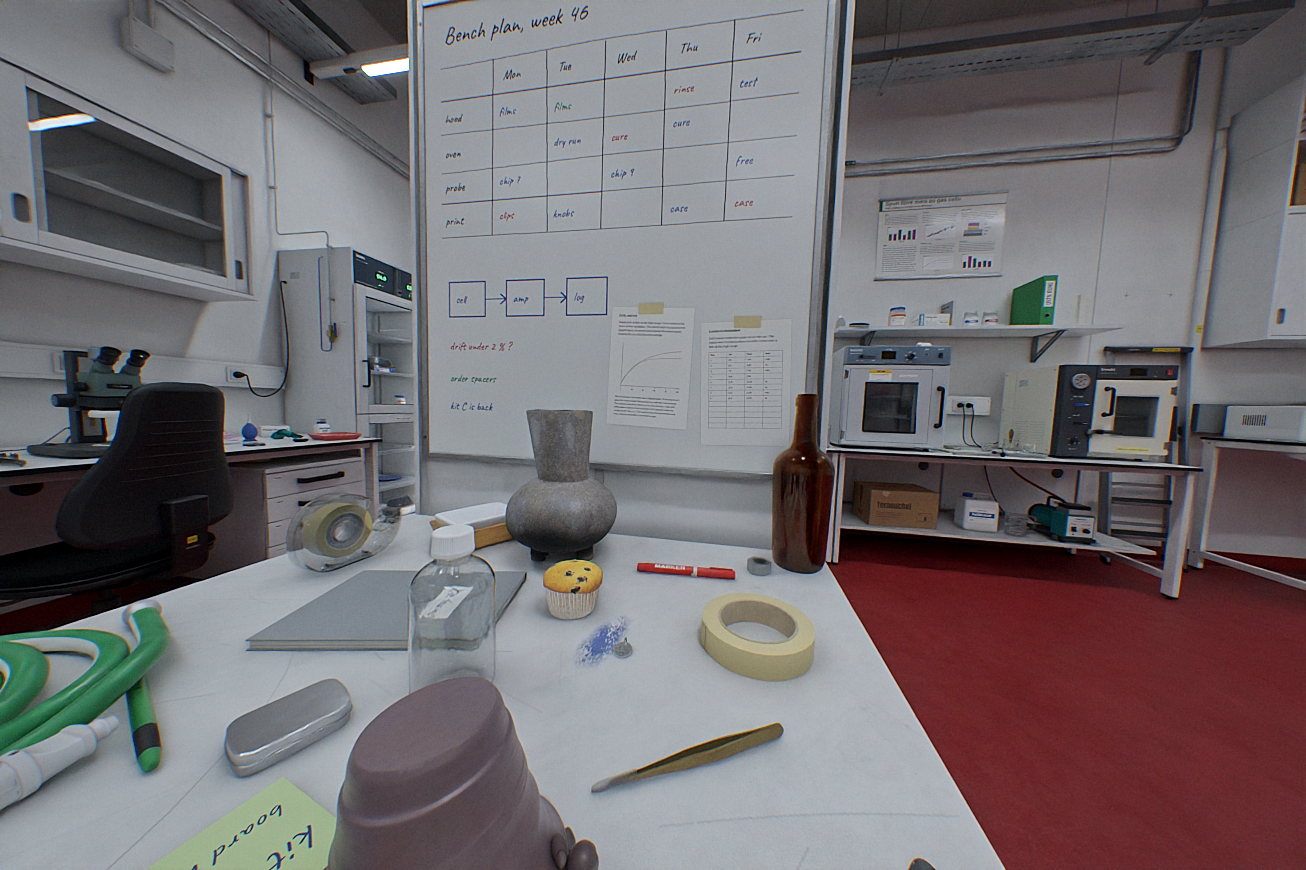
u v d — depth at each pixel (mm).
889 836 212
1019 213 2710
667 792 232
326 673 322
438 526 595
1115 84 2558
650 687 318
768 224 615
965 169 2756
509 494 757
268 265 2226
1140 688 1395
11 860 189
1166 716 1266
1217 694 1376
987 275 2763
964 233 2780
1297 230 2183
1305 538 2520
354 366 2217
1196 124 2491
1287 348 2475
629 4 635
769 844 206
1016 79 2662
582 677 327
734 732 277
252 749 235
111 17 1643
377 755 152
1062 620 1848
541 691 310
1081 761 1089
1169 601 2079
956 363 2847
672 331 656
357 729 269
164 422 1153
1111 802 975
